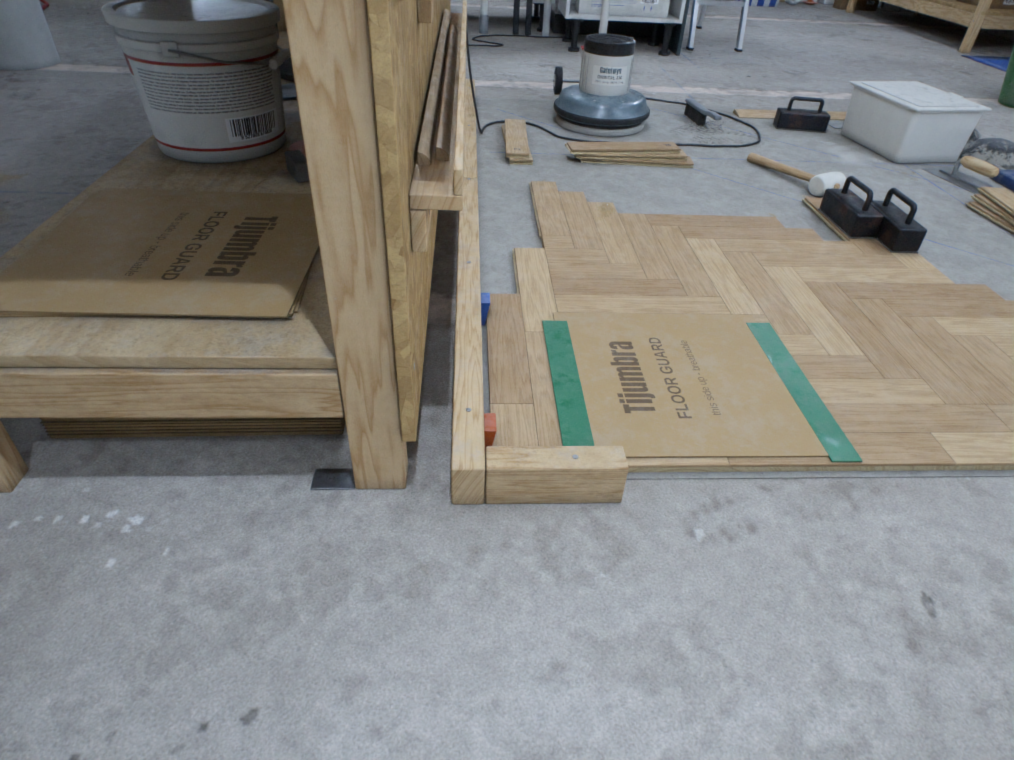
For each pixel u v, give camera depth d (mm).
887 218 1574
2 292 834
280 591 768
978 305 1371
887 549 863
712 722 671
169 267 907
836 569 833
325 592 770
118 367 765
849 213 1612
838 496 935
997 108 2820
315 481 905
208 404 793
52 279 866
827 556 849
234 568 790
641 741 653
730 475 954
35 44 2528
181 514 852
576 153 1972
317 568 796
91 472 902
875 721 681
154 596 755
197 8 1207
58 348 761
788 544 861
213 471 914
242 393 786
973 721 686
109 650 701
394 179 626
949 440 1018
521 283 1350
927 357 1203
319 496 887
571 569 813
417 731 650
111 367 764
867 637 758
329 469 924
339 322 732
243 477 908
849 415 1055
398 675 694
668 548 846
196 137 1215
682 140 2233
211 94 1173
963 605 799
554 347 1163
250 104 1221
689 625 759
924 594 809
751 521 890
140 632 719
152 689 670
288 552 812
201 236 987
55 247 937
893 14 5076
